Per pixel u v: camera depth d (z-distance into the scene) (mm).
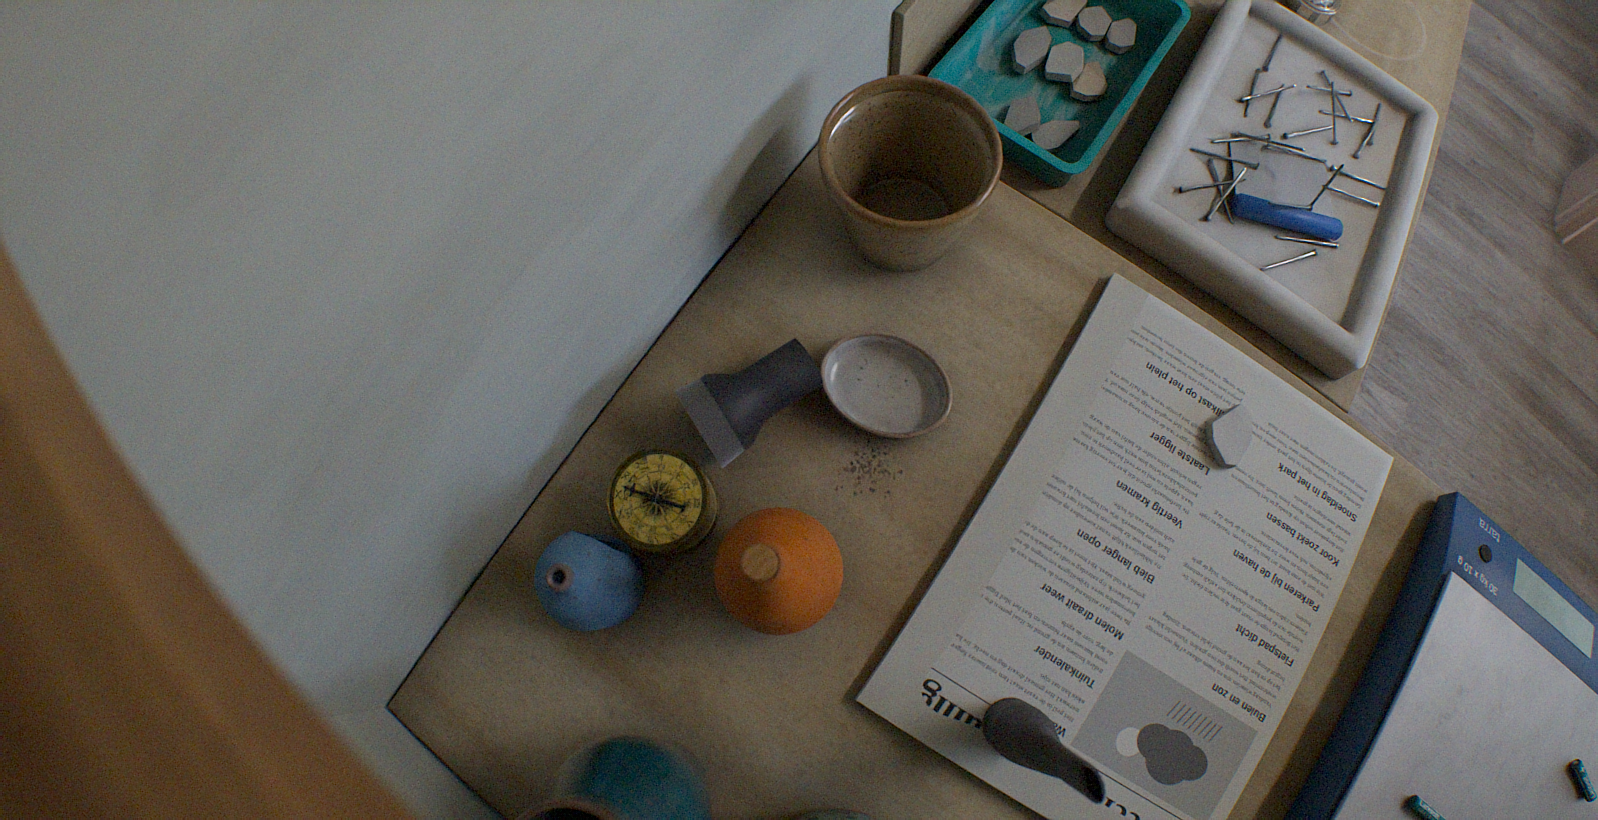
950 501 569
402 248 319
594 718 542
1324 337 630
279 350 285
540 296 442
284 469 324
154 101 179
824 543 476
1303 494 535
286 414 308
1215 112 721
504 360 448
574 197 413
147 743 74
